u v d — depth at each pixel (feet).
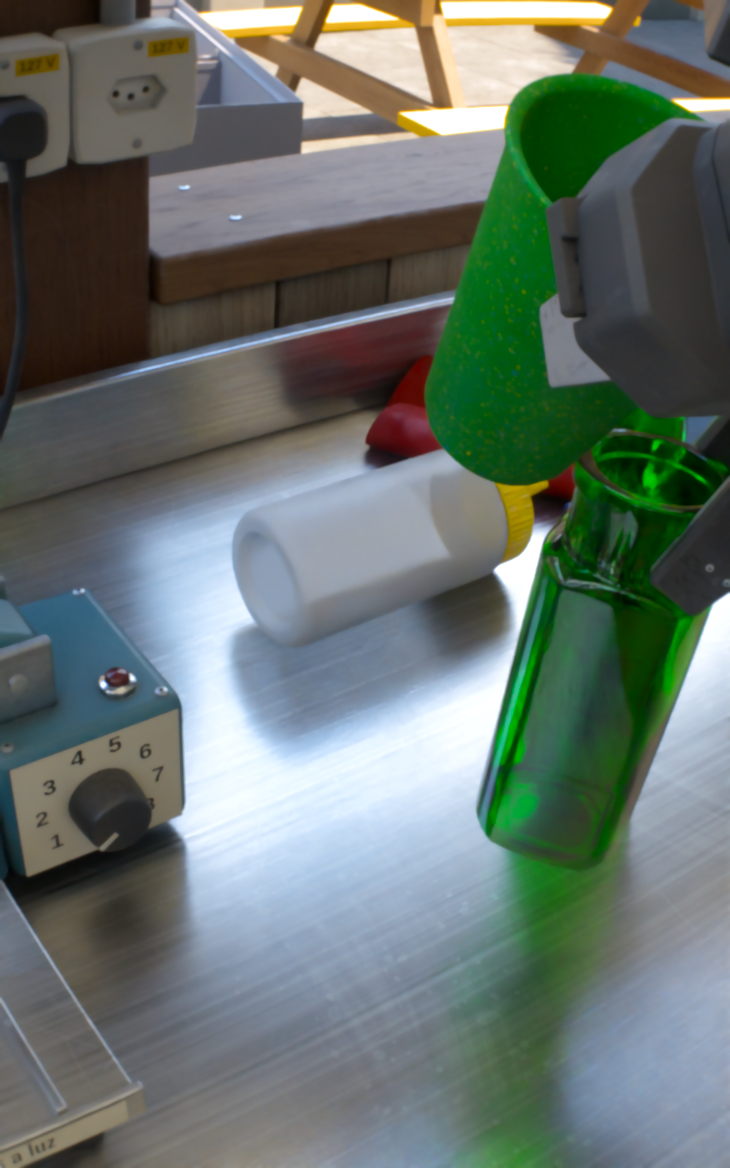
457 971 1.730
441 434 1.255
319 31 12.581
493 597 2.436
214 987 1.682
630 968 1.745
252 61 5.609
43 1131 1.265
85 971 1.685
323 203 2.994
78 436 2.585
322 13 12.326
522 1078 1.590
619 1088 1.580
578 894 1.854
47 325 2.617
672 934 1.797
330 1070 1.586
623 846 1.936
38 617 1.886
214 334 2.919
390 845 1.915
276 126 5.039
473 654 2.294
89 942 1.726
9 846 1.733
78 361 2.707
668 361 0.766
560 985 1.717
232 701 2.155
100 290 2.648
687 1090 1.578
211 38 6.175
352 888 1.842
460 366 1.179
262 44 13.233
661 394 0.802
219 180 3.100
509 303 1.075
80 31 2.247
